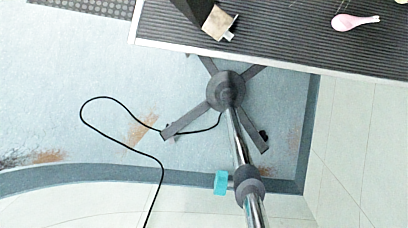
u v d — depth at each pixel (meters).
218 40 0.416
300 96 1.276
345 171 0.869
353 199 0.803
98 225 0.838
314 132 1.146
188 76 1.191
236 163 0.519
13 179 1.014
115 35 1.151
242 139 0.616
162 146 1.145
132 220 0.854
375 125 0.774
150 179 1.042
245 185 0.441
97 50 1.132
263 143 1.125
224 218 0.913
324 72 0.473
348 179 0.844
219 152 1.186
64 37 1.113
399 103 0.699
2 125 1.057
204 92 1.197
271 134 1.235
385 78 0.495
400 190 0.644
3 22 1.081
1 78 1.066
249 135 1.118
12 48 1.078
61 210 0.888
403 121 0.672
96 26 1.140
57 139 1.077
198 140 1.174
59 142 1.077
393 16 0.509
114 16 1.155
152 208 0.905
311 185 1.073
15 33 1.084
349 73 0.482
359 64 0.488
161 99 1.162
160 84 1.166
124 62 1.148
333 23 0.469
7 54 1.074
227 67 1.225
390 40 0.504
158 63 1.173
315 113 1.170
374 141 0.763
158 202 0.935
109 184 0.989
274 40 0.463
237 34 0.452
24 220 0.878
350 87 0.943
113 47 1.145
